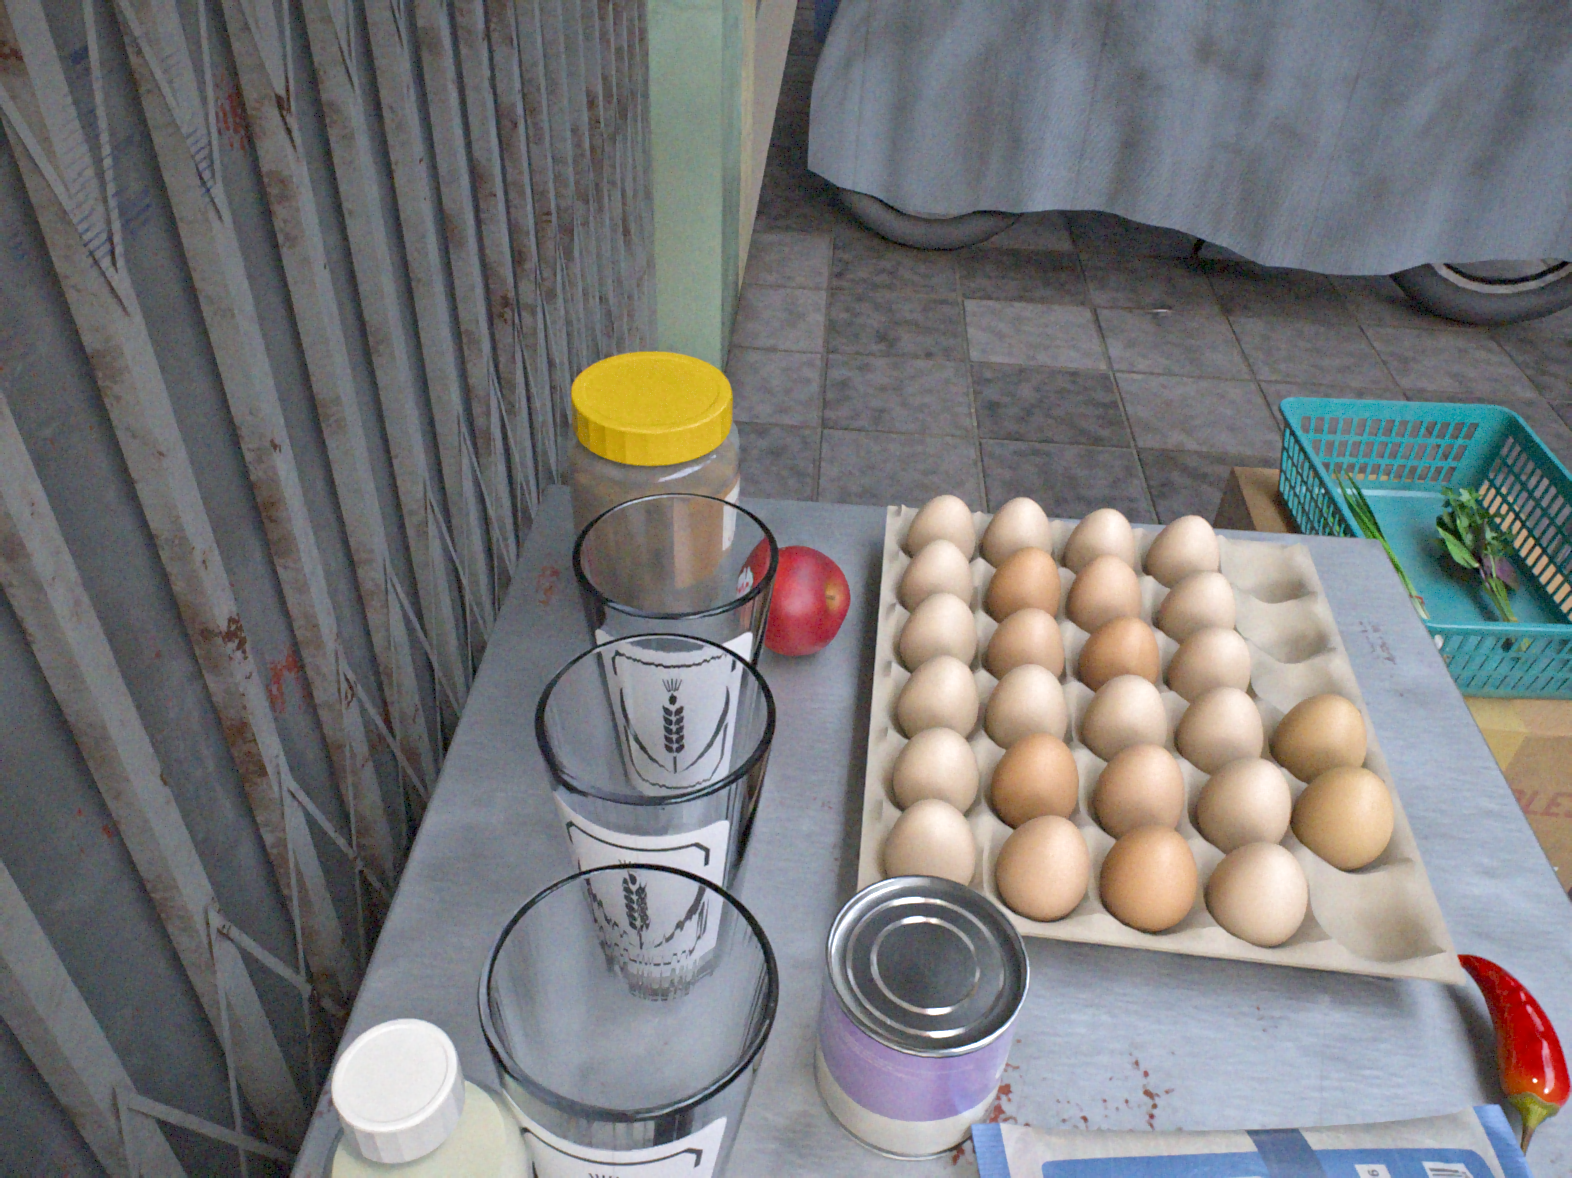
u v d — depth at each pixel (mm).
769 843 592
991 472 2231
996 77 2577
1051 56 2480
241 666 694
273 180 719
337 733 867
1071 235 3088
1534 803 1180
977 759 604
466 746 632
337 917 934
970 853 539
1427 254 2596
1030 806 569
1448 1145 457
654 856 438
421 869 571
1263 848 528
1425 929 542
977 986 449
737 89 2328
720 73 2017
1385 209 2522
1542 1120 487
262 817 766
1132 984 540
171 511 615
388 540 990
